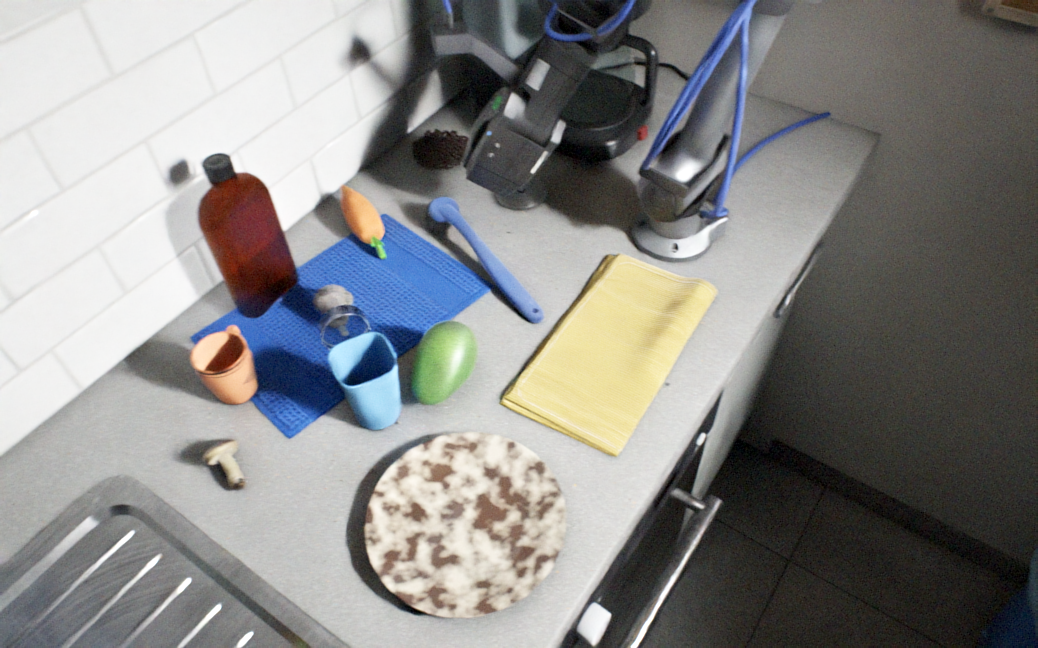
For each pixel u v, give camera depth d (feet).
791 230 3.440
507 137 3.102
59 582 2.528
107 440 2.859
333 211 3.640
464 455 2.720
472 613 2.336
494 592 2.393
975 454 4.876
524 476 2.656
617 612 3.509
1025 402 4.409
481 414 2.870
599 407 2.850
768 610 5.328
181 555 2.573
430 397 2.800
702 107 2.836
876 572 5.470
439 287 3.282
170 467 2.774
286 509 2.649
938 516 5.443
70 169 2.585
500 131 3.080
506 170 3.199
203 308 3.270
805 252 3.361
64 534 2.611
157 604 2.468
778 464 6.052
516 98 3.044
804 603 5.349
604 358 2.996
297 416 2.883
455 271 3.340
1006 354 4.278
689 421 2.816
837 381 5.163
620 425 2.798
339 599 2.440
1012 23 3.233
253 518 2.632
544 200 3.634
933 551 5.553
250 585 2.471
